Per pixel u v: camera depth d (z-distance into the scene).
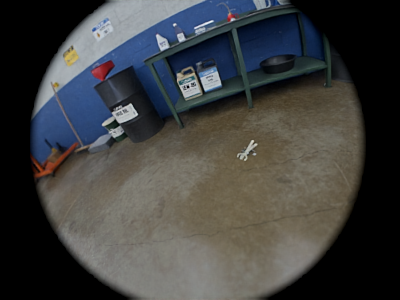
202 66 1.625
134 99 1.751
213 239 0.717
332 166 0.753
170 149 1.563
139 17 1.592
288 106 1.371
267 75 1.522
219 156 1.190
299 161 0.873
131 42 1.779
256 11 1.096
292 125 1.146
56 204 1.575
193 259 0.672
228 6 1.461
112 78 1.549
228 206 0.831
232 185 0.932
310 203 0.664
